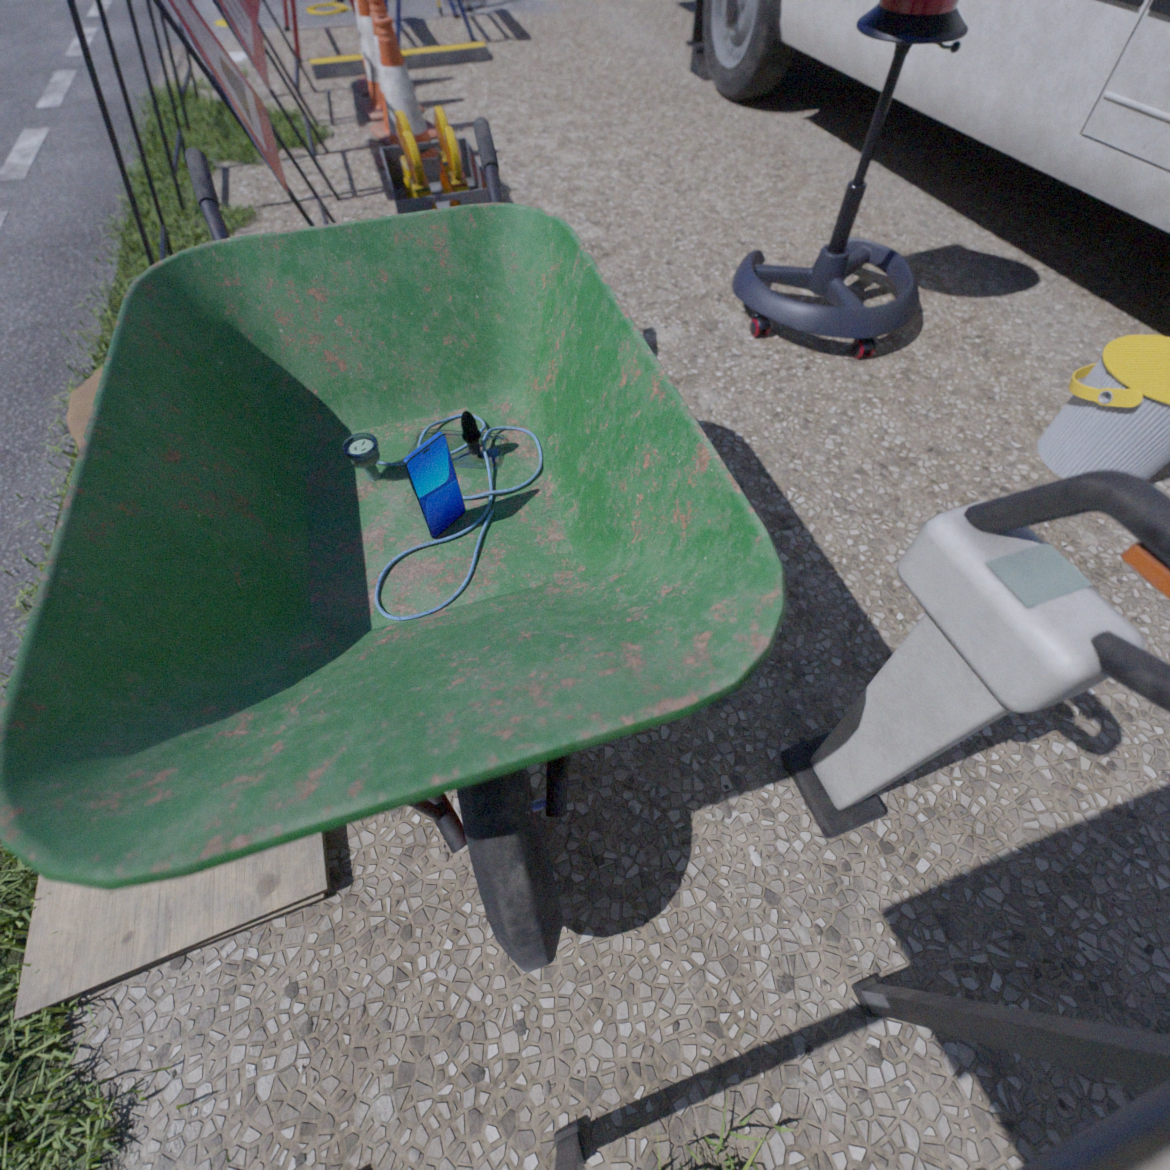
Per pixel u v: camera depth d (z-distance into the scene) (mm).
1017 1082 772
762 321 1718
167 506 668
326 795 414
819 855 926
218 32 3739
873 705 761
